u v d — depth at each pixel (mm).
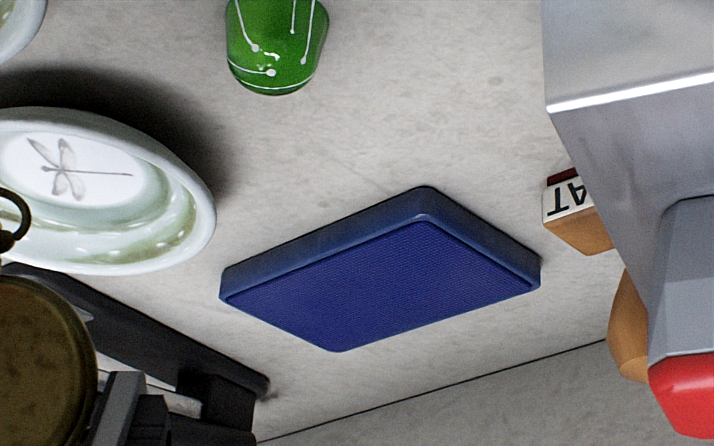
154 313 491
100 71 343
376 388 550
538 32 315
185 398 510
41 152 369
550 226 367
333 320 454
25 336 240
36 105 361
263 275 428
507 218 403
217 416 517
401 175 383
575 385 485
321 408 578
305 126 361
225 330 502
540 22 311
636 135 210
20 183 386
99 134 332
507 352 503
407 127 358
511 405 506
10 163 376
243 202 405
